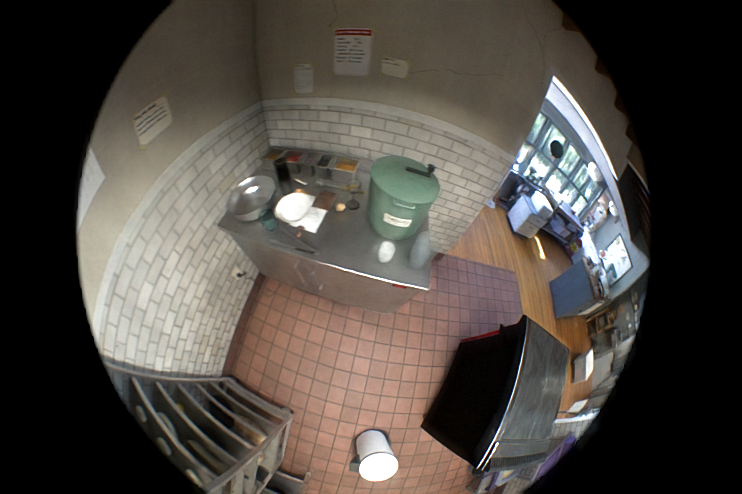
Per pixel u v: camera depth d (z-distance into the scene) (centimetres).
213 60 35.3
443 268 182.8
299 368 111.7
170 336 40.6
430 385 110.4
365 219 92.2
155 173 31.7
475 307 156.4
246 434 41.1
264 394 90.5
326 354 122.6
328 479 46.4
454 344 133.2
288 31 50.0
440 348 131.3
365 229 88.3
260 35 48.8
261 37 50.1
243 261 116.1
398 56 59.3
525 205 204.1
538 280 180.7
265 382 97.5
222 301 92.3
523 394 36.1
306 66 68.9
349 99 83.4
